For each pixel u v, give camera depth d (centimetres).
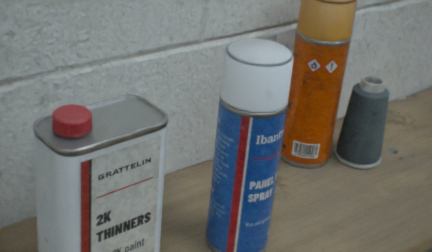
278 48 70.3
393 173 95.0
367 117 92.2
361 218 85.5
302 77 89.0
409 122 108.0
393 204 88.7
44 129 63.7
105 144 62.4
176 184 88.5
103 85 79.2
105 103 68.7
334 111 91.6
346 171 94.4
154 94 84.2
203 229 81.1
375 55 107.2
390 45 108.4
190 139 90.9
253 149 70.7
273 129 70.4
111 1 75.2
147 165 66.9
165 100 85.6
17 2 68.9
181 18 81.8
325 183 91.5
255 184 72.7
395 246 81.4
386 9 104.1
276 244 79.9
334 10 84.3
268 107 68.9
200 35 84.9
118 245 68.8
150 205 69.4
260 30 90.6
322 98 89.5
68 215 63.6
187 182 89.0
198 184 88.9
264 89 67.8
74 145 61.8
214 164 74.4
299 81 89.5
